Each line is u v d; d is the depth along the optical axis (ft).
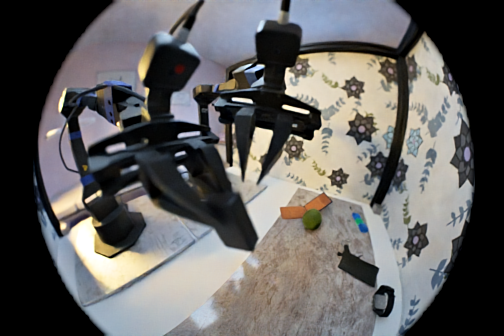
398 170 0.934
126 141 0.225
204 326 0.327
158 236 0.849
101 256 0.422
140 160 0.222
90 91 0.178
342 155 1.514
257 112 0.460
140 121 0.326
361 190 1.449
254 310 0.455
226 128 2.585
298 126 0.556
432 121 0.326
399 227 0.676
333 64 1.146
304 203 1.540
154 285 0.477
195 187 1.737
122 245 0.608
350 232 0.984
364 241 0.836
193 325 0.316
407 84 0.564
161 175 0.221
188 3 1.246
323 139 1.620
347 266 0.627
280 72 0.390
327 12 1.479
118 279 0.357
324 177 1.773
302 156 1.902
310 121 0.442
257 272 0.706
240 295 0.543
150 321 0.237
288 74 1.574
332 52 1.070
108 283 0.277
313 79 1.398
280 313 0.430
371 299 0.339
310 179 1.930
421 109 0.452
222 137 6.973
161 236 0.857
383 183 1.134
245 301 0.508
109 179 0.196
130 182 0.245
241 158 0.392
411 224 0.515
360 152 1.341
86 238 0.451
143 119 0.295
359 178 1.434
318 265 0.719
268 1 1.535
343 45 0.871
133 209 1.102
